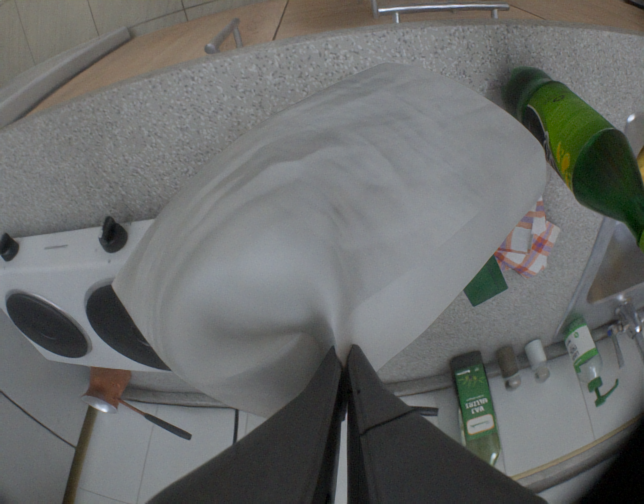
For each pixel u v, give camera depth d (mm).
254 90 343
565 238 421
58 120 367
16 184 422
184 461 592
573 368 532
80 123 369
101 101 354
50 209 442
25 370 541
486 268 278
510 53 297
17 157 397
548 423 469
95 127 371
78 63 842
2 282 439
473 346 565
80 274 403
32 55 1190
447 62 312
